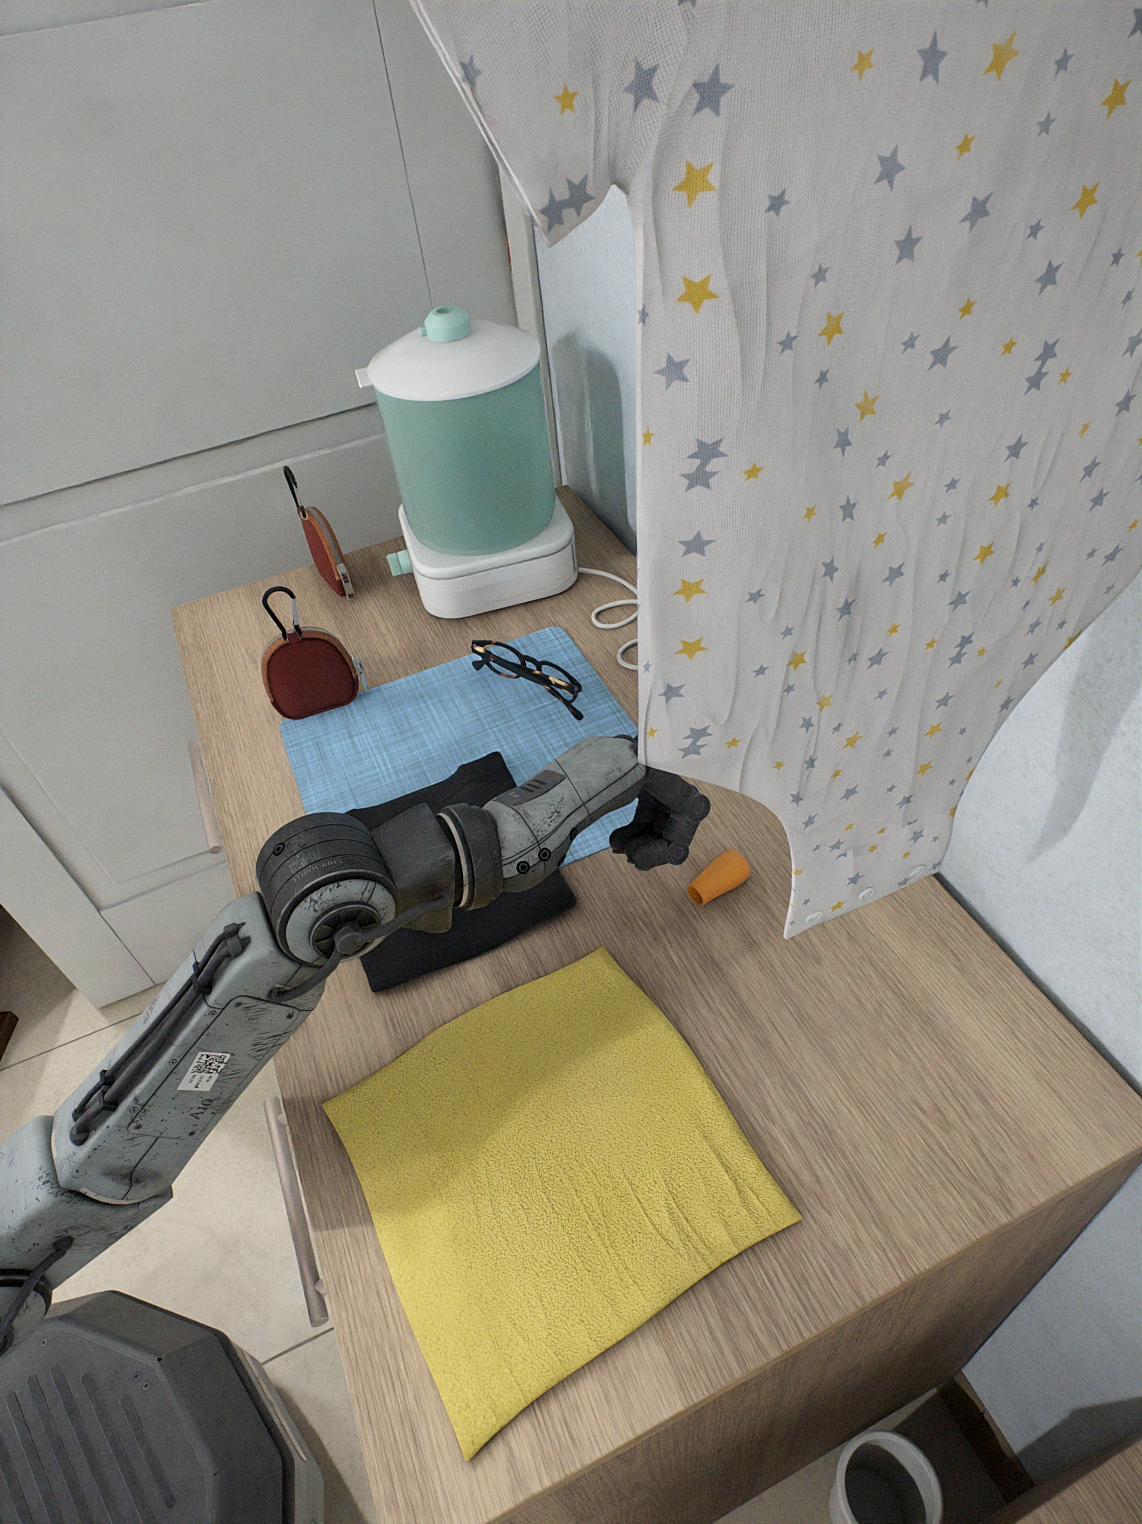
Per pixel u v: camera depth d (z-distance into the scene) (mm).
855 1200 546
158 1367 956
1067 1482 627
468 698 887
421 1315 520
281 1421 1022
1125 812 515
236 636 994
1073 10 206
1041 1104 574
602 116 192
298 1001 547
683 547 272
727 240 215
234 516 1129
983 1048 602
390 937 688
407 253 1021
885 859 444
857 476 278
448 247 1034
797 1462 914
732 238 215
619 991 649
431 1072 620
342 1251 552
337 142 931
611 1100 596
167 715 1264
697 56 188
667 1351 501
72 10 799
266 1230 1293
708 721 327
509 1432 483
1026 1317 838
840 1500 902
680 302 222
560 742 834
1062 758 545
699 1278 520
